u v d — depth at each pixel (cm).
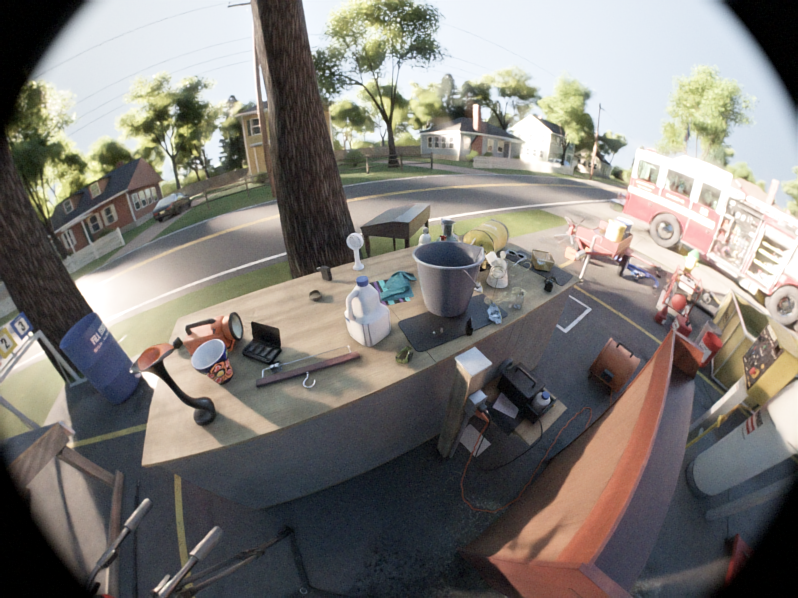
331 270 148.1
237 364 84.7
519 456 118.8
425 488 116.8
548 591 21.1
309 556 77.9
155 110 1496.0
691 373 43.8
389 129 1511.7
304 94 194.1
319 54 1056.8
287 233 275.6
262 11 111.9
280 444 72.8
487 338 98.8
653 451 31.6
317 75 1167.0
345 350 93.0
